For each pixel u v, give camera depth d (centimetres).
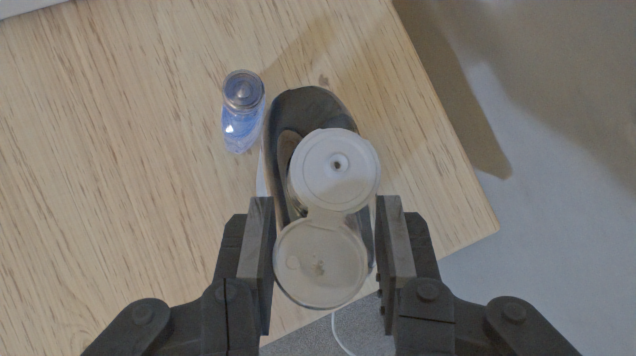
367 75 34.0
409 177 33.4
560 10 28.7
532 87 33.6
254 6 33.8
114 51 32.4
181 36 33.0
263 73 33.3
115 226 31.0
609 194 31.1
